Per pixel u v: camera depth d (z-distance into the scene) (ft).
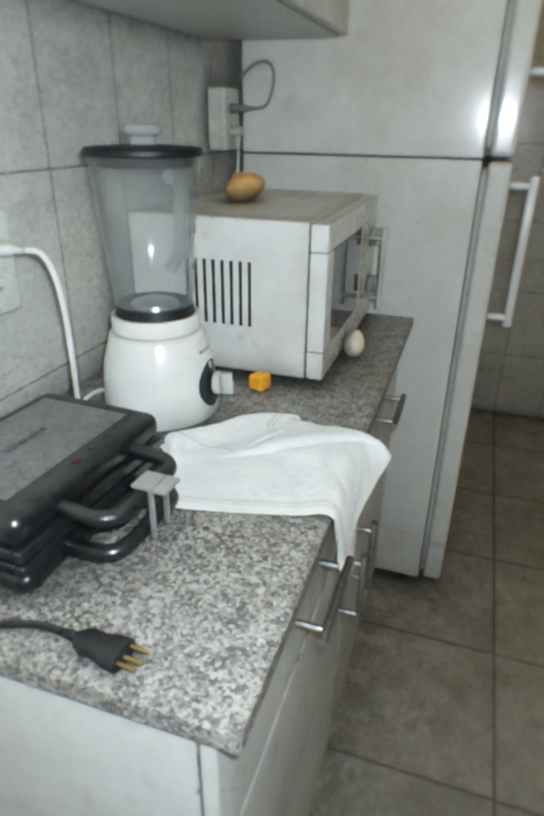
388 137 4.307
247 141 4.638
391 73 4.134
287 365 3.299
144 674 1.579
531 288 8.585
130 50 3.360
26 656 1.627
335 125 4.387
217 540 2.087
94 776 1.754
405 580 5.976
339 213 3.283
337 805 3.998
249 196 3.590
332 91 4.300
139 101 3.521
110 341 2.701
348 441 2.665
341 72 4.230
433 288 4.647
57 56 2.818
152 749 1.594
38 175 2.818
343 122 4.361
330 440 2.640
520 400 9.312
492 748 4.377
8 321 2.776
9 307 2.553
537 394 9.188
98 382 3.329
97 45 3.082
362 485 2.613
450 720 4.579
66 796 1.862
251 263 3.119
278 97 4.433
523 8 3.753
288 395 3.202
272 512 2.231
